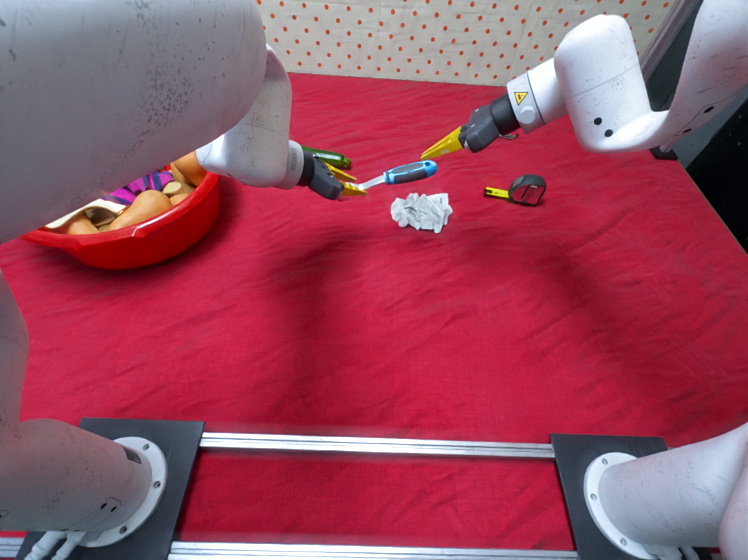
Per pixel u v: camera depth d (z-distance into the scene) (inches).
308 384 23.84
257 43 7.47
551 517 20.27
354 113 42.72
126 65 5.03
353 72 47.44
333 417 22.73
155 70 5.44
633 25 42.49
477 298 28.52
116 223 24.13
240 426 22.12
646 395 24.69
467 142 20.35
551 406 23.89
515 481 21.21
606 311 28.48
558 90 18.15
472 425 22.91
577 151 40.76
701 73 11.10
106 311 26.09
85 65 4.56
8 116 4.04
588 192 36.74
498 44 44.41
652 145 14.23
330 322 26.58
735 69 10.44
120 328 25.39
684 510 14.70
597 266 31.11
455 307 27.92
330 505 20.02
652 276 30.81
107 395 22.74
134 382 23.30
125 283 27.53
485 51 45.08
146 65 5.29
